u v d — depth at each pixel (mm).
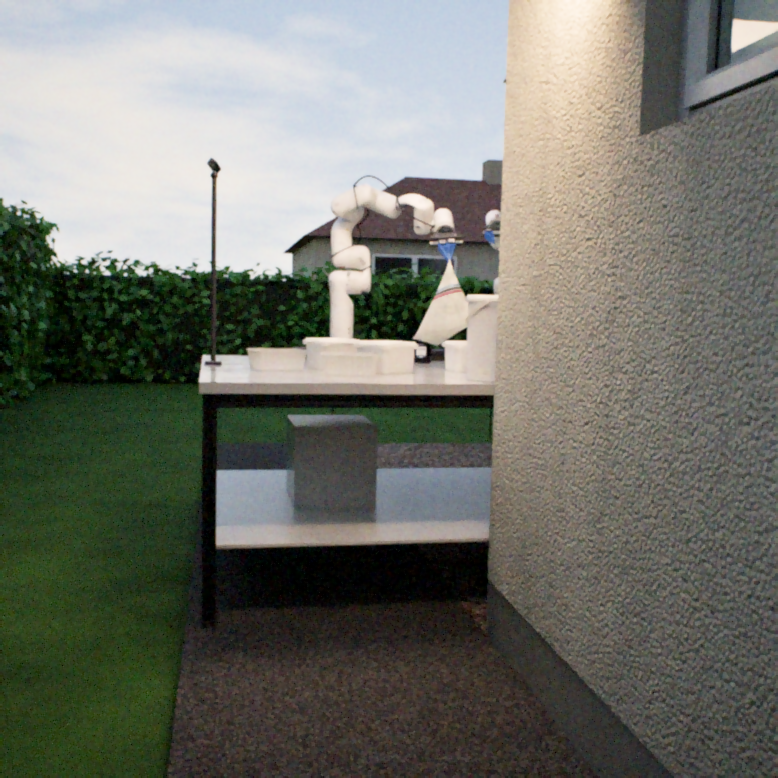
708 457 1380
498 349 2443
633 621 1627
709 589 1374
